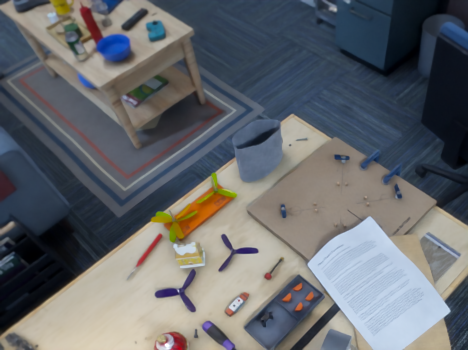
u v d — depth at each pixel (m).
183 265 1.023
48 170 2.401
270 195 1.096
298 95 2.572
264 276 0.991
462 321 1.815
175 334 0.885
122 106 2.184
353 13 2.400
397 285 0.935
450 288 0.957
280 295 0.973
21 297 1.900
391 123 2.409
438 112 1.599
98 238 2.149
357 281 0.938
